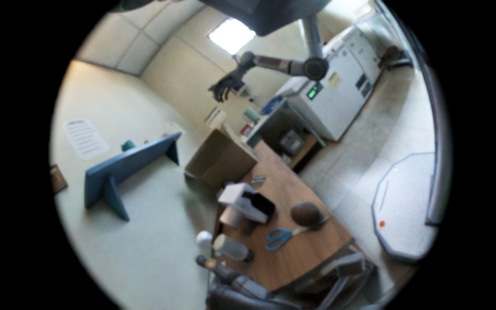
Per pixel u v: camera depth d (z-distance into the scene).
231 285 0.135
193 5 1.257
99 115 0.522
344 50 1.188
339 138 1.522
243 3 0.124
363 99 1.378
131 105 0.943
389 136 0.889
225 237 0.325
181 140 1.286
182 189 0.766
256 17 0.141
